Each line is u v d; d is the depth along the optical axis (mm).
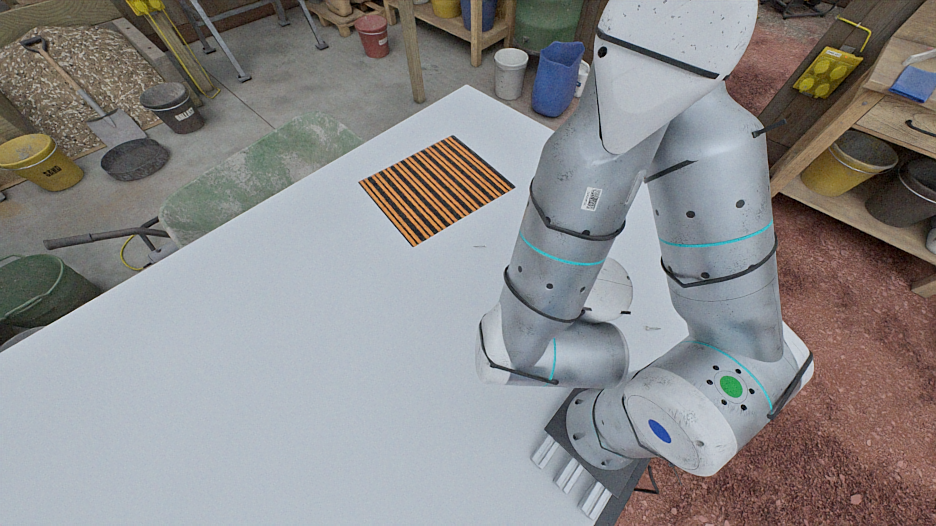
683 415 345
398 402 775
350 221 1068
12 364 817
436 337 861
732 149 288
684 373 376
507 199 1124
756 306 339
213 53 3235
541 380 439
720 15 206
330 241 1025
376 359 829
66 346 842
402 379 803
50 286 1769
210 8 3304
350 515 661
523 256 365
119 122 2528
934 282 1765
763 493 1352
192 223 1498
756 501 1337
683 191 318
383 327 875
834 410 1522
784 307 1803
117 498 674
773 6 3910
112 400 774
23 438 730
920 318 1771
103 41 2644
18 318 1510
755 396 356
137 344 846
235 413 760
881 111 1519
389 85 2950
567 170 297
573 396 750
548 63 2356
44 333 860
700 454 341
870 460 1416
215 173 1539
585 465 678
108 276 1879
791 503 1336
